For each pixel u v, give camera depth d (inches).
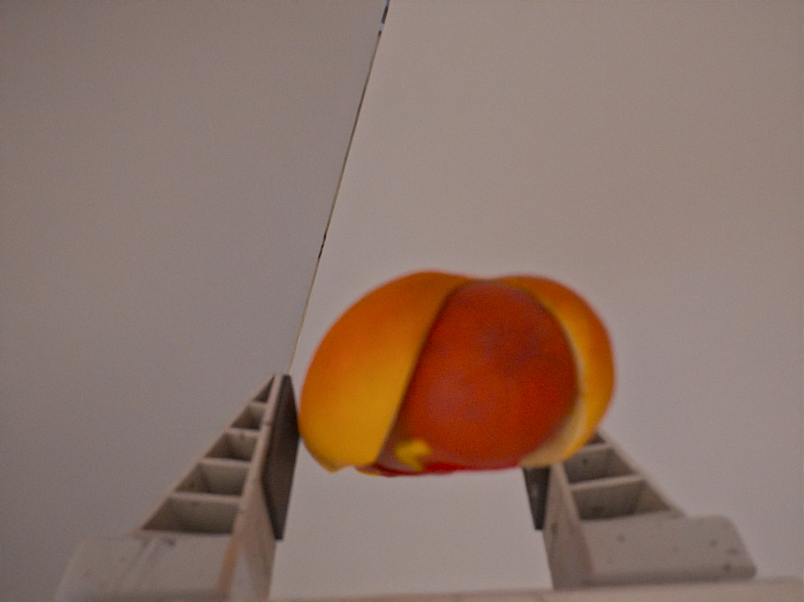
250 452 5.35
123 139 8.40
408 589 15.01
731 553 3.95
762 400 9.06
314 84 10.59
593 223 9.81
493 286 3.30
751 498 9.55
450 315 3.15
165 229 9.84
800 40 7.61
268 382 5.84
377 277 12.77
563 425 3.29
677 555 3.95
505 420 3.01
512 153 10.27
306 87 10.48
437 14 10.35
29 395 9.57
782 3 7.61
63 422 10.45
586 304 3.30
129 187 8.90
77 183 8.24
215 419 14.01
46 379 9.66
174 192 9.57
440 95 10.75
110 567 4.00
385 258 12.51
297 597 18.09
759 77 7.97
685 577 3.87
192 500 4.67
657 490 4.58
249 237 11.49
